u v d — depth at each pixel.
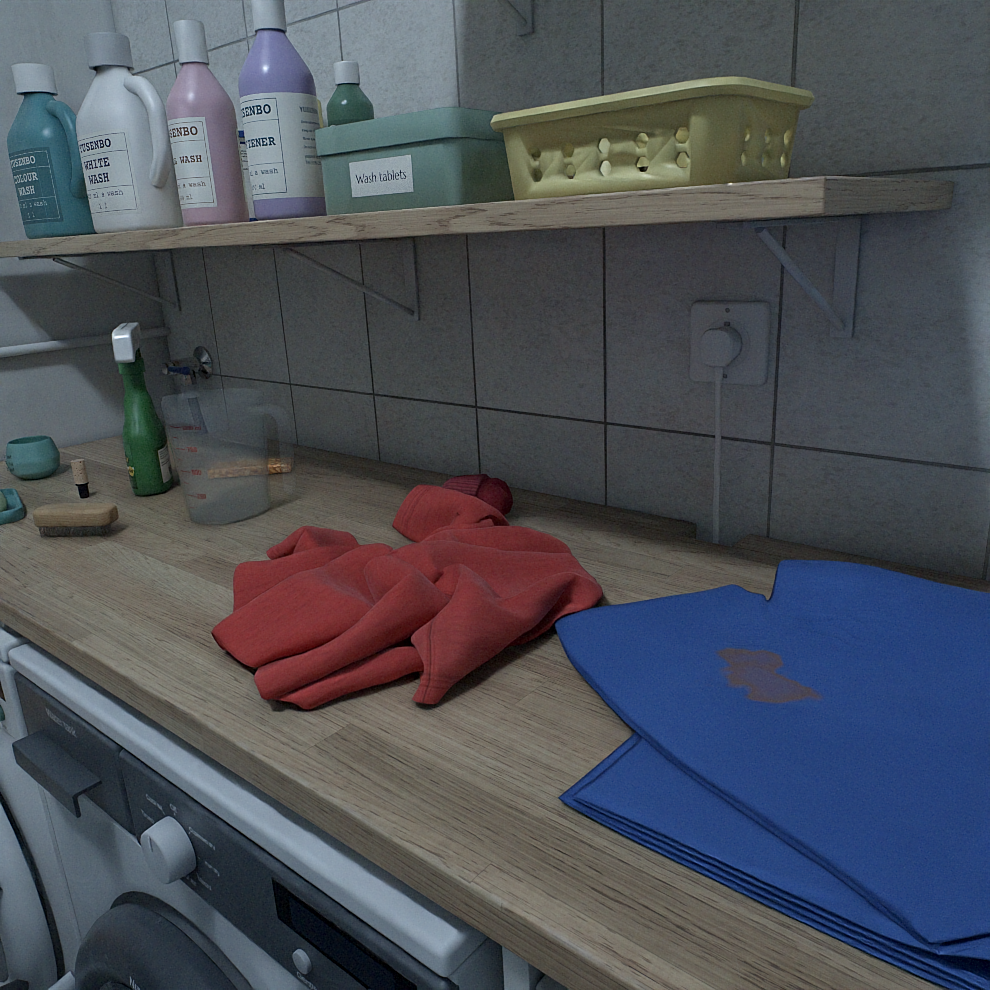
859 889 0.392
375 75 1.050
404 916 0.472
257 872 0.567
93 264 1.426
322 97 1.121
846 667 0.575
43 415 1.403
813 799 0.448
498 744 0.540
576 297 0.944
